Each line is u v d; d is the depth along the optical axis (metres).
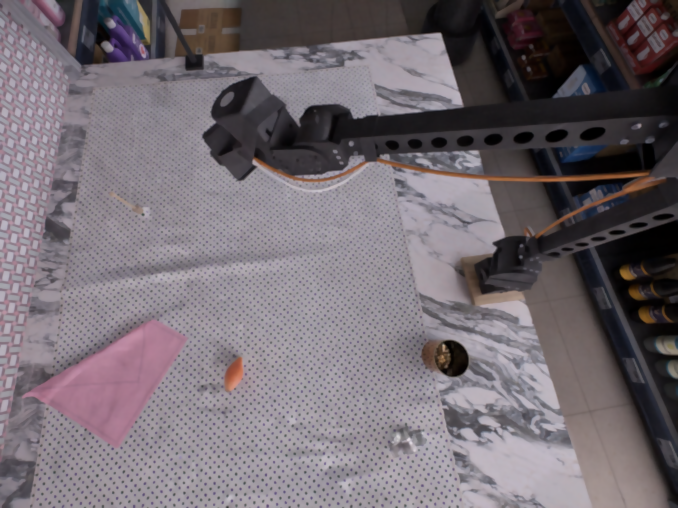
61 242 0.767
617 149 1.690
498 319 0.717
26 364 0.678
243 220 0.789
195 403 0.656
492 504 0.605
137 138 0.864
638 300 1.434
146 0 2.115
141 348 0.687
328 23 2.270
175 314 0.713
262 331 0.703
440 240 0.777
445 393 0.666
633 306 1.486
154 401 0.656
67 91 0.911
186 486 0.609
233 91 0.347
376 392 0.665
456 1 1.810
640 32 1.312
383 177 0.832
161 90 0.918
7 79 0.735
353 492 0.608
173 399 0.658
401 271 0.750
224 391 0.663
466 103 2.050
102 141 0.860
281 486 0.611
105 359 0.674
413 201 0.811
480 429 0.646
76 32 1.404
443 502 0.605
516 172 1.887
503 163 1.907
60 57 0.889
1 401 0.635
